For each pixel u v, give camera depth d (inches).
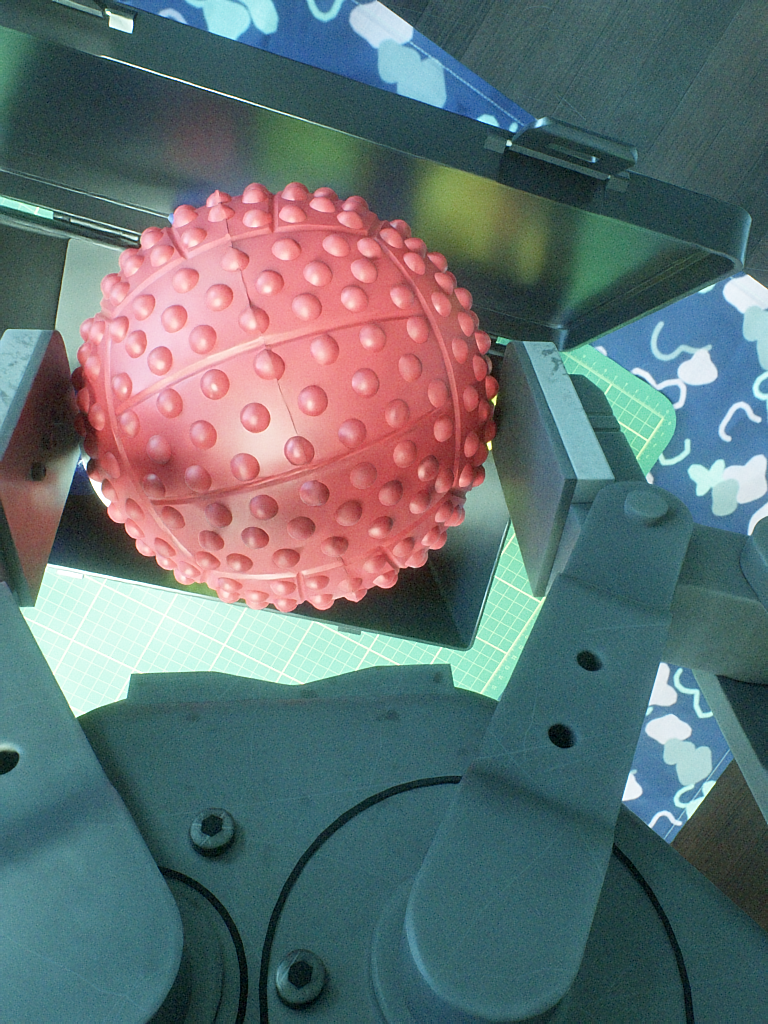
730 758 28.83
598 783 2.65
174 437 4.40
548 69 51.63
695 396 25.17
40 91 12.08
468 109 22.24
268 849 2.64
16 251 18.17
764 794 3.89
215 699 3.08
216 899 2.51
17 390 4.32
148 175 14.46
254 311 4.25
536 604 26.23
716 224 10.99
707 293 24.37
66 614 24.45
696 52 52.43
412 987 2.21
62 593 24.27
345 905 2.53
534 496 4.73
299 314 4.30
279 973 2.32
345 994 2.35
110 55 9.54
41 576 4.51
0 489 3.89
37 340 4.68
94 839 2.27
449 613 21.06
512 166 10.47
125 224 16.19
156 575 18.34
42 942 2.07
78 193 16.02
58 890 2.17
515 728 2.78
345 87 10.05
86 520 20.43
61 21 9.46
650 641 3.12
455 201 12.62
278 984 2.30
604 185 10.74
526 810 2.47
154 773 2.80
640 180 10.78
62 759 2.55
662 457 25.56
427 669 3.27
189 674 3.16
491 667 26.63
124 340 4.53
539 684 2.92
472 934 2.18
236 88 9.81
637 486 4.13
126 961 2.06
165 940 2.10
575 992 2.41
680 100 53.07
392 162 11.78
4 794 2.45
